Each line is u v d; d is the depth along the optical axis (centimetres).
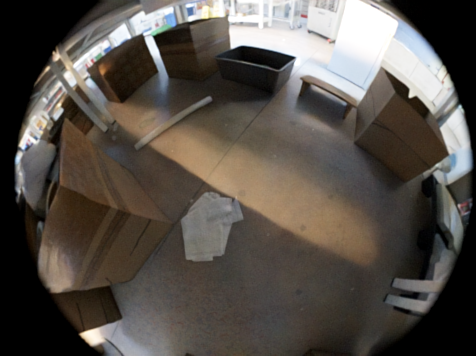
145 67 99.0
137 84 102.9
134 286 43.4
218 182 63.4
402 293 30.8
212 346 32.9
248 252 51.6
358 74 88.3
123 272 36.4
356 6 32.5
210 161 67.6
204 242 52.6
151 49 182.5
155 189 62.8
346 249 49.0
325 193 59.6
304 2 341.9
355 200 57.4
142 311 38.1
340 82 98.8
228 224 55.6
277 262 49.5
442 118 28.0
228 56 88.2
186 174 65.4
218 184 63.0
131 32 96.8
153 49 178.6
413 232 45.3
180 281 46.5
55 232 10.1
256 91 88.4
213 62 92.4
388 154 56.8
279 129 74.1
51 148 15.9
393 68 180.9
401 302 21.6
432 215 36.2
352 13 41.2
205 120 78.5
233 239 53.8
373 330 25.3
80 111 69.8
